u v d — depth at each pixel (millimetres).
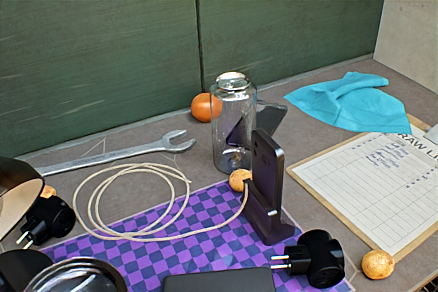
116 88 704
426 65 817
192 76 766
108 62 669
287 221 500
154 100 756
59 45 614
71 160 674
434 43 777
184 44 718
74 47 627
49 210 512
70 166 647
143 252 504
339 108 726
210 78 789
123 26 646
